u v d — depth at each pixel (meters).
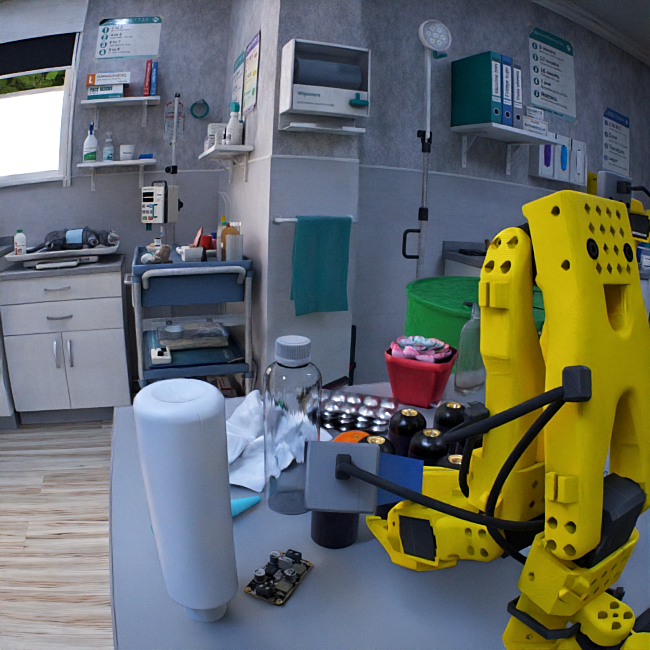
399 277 2.084
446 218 2.085
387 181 1.945
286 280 1.666
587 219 0.161
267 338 1.700
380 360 2.163
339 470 0.200
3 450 1.913
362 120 1.841
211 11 2.254
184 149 2.459
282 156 1.539
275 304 1.676
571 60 2.101
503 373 0.196
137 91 2.269
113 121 2.274
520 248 0.184
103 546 1.435
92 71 2.140
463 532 0.223
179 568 0.257
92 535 1.480
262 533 0.390
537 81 2.062
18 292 1.973
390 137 1.900
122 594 0.298
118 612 0.280
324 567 0.352
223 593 0.272
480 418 0.204
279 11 1.387
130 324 2.616
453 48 1.872
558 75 2.095
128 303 2.581
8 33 1.818
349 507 0.235
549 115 2.140
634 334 0.168
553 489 0.160
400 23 1.763
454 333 1.066
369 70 1.432
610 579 0.171
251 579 0.334
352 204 1.670
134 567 0.330
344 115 1.484
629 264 0.171
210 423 0.240
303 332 1.740
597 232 0.163
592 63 2.156
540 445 0.220
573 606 0.162
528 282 0.184
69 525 1.507
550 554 0.174
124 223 2.455
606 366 0.158
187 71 2.328
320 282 1.609
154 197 2.150
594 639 0.154
